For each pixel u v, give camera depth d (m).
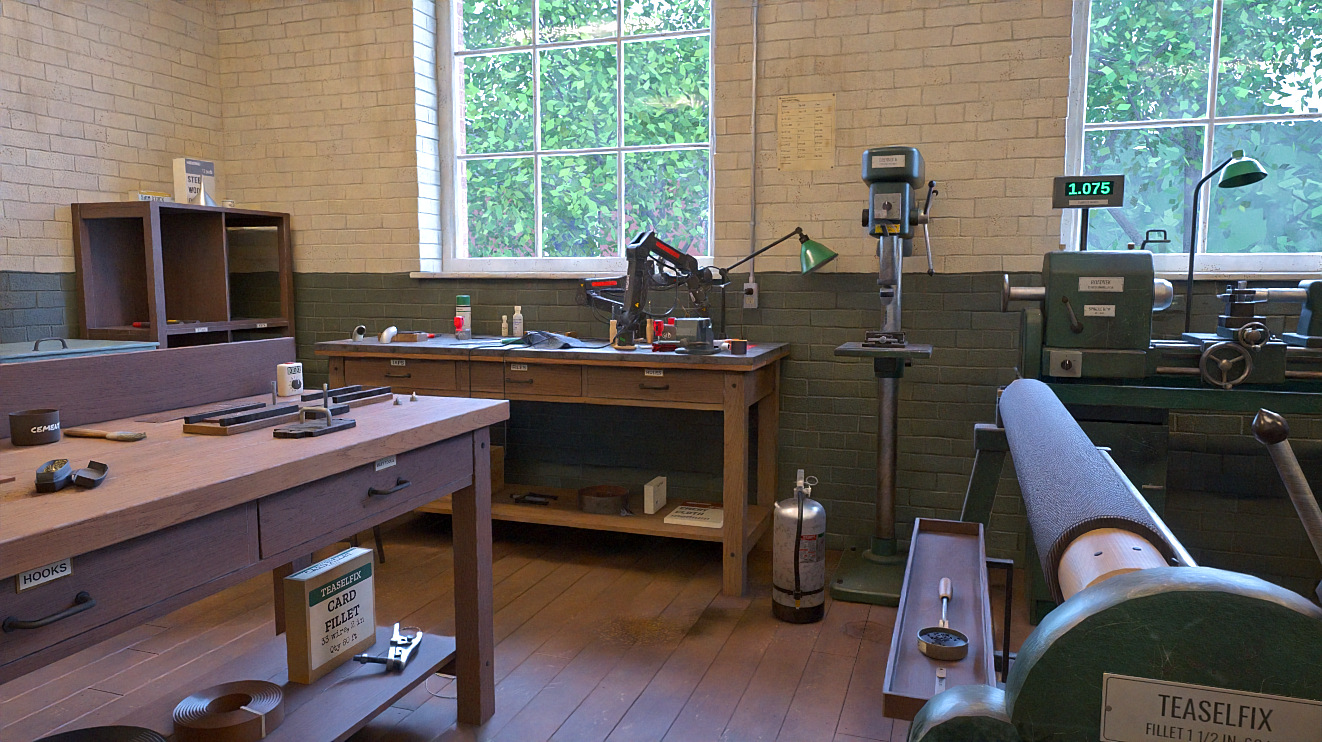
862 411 3.707
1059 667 0.499
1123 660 0.487
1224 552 3.321
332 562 2.235
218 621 3.024
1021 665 0.520
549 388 3.424
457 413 2.098
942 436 3.612
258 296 4.681
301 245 4.557
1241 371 2.701
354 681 2.146
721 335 3.732
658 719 2.360
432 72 4.380
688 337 3.107
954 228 3.514
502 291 4.204
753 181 3.734
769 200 3.743
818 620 3.036
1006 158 3.426
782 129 3.692
